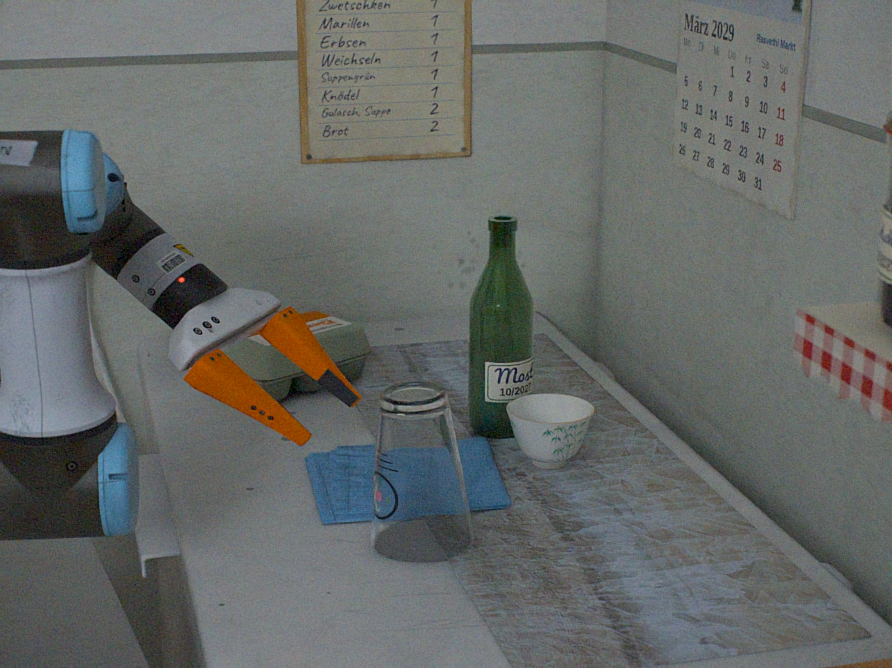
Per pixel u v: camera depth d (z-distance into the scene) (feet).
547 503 4.563
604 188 6.600
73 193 3.263
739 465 5.490
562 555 4.223
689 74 5.590
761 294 5.197
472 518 4.460
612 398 5.446
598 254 6.745
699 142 5.556
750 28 5.076
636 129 6.180
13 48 5.882
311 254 6.444
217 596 4.009
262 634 3.813
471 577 4.095
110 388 6.312
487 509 4.522
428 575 4.125
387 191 6.433
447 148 6.419
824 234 4.732
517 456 4.921
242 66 6.113
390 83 6.268
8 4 5.825
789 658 3.696
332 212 6.405
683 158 5.710
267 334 4.436
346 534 4.375
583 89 6.494
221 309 4.257
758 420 5.304
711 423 5.700
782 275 5.033
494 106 6.423
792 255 4.952
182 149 6.165
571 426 4.691
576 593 4.006
